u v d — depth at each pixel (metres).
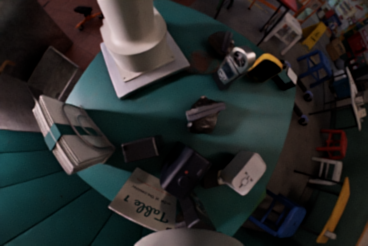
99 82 0.281
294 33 1.331
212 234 0.051
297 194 0.966
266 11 1.331
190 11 0.329
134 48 0.197
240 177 0.195
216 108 0.247
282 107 0.303
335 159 0.773
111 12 0.123
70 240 0.173
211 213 0.254
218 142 0.279
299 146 1.046
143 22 0.160
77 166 0.149
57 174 0.372
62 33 0.845
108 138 0.266
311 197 0.937
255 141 0.284
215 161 0.273
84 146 0.177
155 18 0.209
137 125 0.274
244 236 0.695
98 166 0.256
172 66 0.276
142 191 0.198
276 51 1.195
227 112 0.289
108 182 0.252
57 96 0.905
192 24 0.320
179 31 0.313
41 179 0.276
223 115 0.287
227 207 0.258
